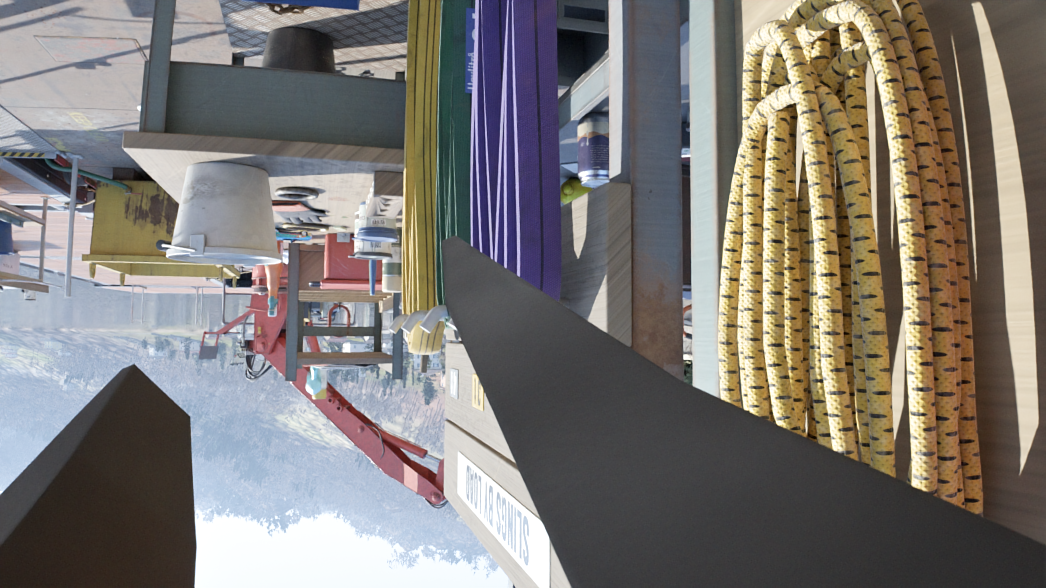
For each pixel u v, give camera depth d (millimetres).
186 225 1356
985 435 318
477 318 54
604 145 1183
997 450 311
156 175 1489
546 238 604
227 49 2987
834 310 305
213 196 1360
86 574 56
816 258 313
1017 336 303
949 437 272
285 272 11782
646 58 629
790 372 358
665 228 624
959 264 298
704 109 540
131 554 62
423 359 2451
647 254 618
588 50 2188
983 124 322
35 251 10273
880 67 295
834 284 306
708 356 527
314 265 2686
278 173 1479
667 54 635
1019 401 300
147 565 63
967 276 298
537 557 763
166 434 74
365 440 11384
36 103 3553
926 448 271
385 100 1462
